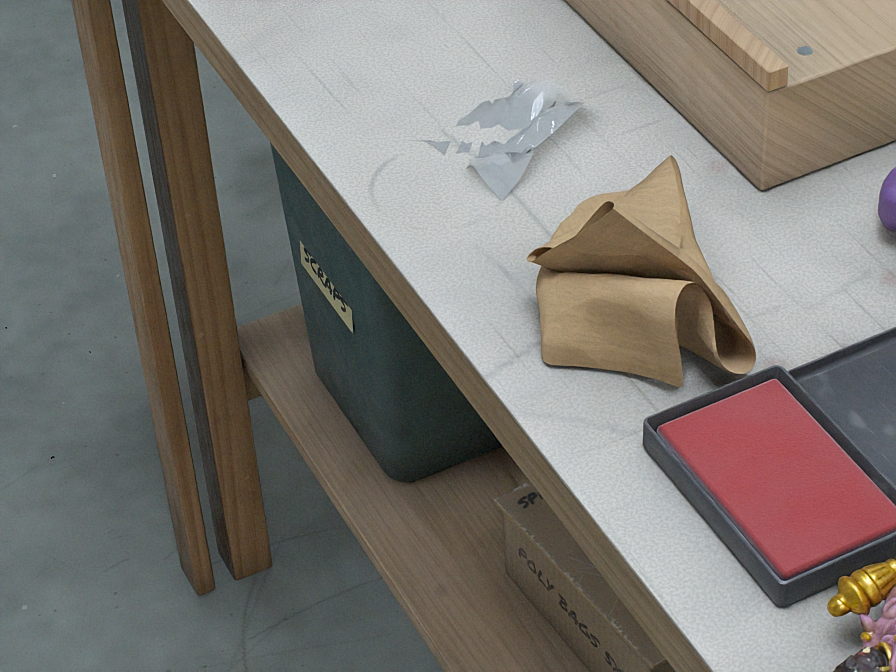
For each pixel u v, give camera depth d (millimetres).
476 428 1782
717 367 980
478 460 1808
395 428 1739
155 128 1726
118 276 2435
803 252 1036
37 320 2386
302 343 1925
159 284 1814
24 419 2270
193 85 1707
